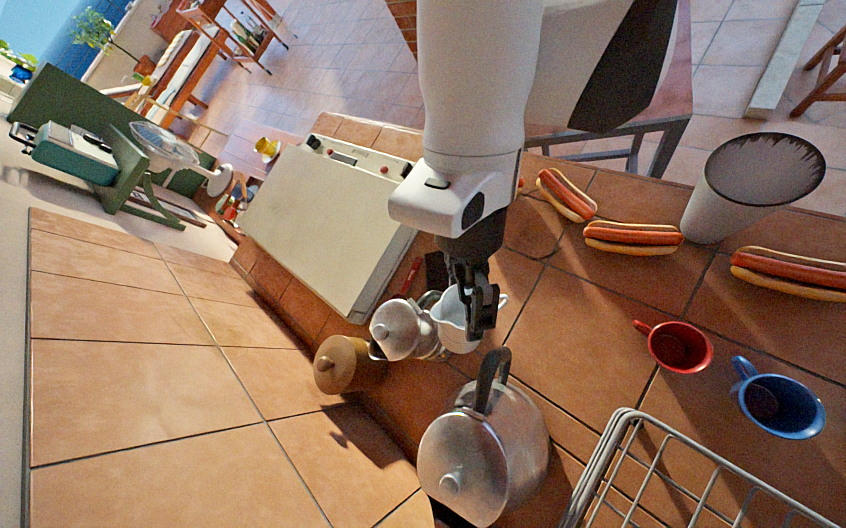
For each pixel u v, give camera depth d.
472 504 0.290
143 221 0.906
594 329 0.429
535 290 0.485
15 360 0.301
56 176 0.867
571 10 0.204
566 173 0.525
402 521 0.360
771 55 1.265
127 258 0.612
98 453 0.256
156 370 0.376
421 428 0.497
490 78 0.175
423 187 0.211
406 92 2.263
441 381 0.507
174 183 1.613
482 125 0.195
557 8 0.209
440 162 0.216
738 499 0.319
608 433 0.331
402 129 0.768
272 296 0.789
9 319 0.342
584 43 0.202
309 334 0.683
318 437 0.419
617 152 1.187
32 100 1.171
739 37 1.360
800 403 0.299
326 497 0.335
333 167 0.738
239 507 0.276
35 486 0.215
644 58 0.191
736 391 0.319
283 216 0.770
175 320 0.498
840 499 0.290
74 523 0.208
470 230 0.249
